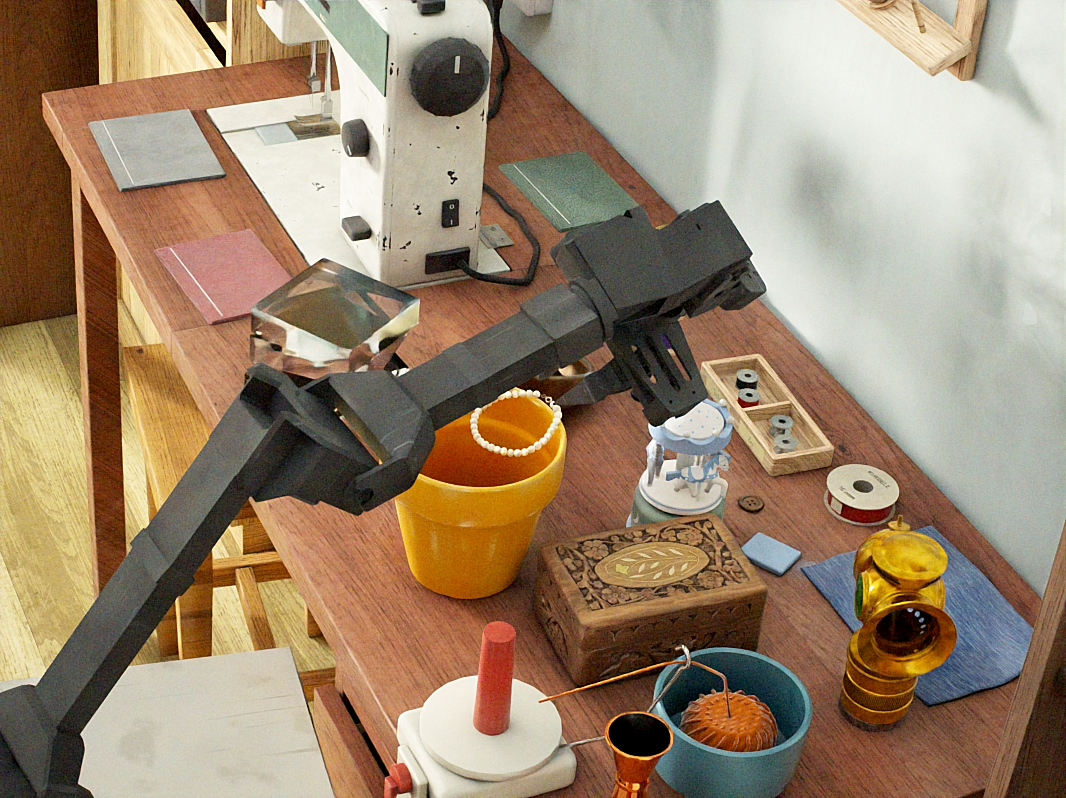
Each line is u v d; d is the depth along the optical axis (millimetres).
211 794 1536
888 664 1498
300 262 2029
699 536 1630
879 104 1810
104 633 1321
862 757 1535
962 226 1732
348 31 1942
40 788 1307
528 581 1670
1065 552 1164
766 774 1447
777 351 1968
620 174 2220
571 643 1565
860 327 1906
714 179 2103
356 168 1993
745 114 2023
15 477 2930
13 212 3125
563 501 1758
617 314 1393
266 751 1578
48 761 1311
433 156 1937
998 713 1583
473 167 1963
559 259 1419
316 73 2357
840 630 1650
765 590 1585
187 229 2063
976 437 1769
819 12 1869
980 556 1740
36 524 2850
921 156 1767
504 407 1668
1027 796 1274
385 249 1974
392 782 1468
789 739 1446
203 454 1315
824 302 1955
